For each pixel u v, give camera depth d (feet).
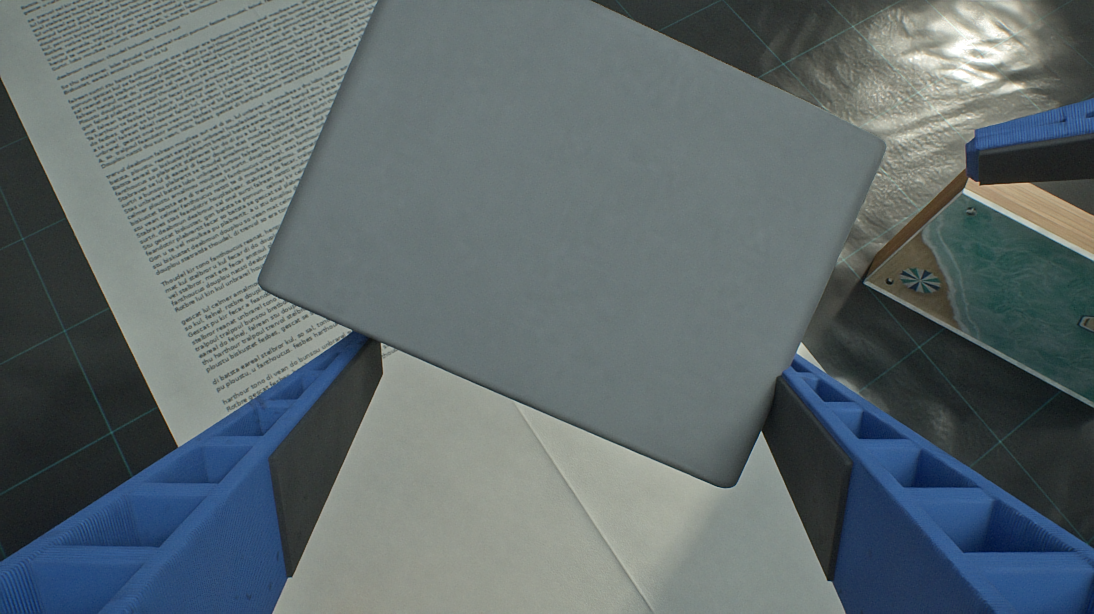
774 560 1.189
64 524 0.254
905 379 1.324
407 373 1.266
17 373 1.221
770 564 1.186
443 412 1.244
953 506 0.274
